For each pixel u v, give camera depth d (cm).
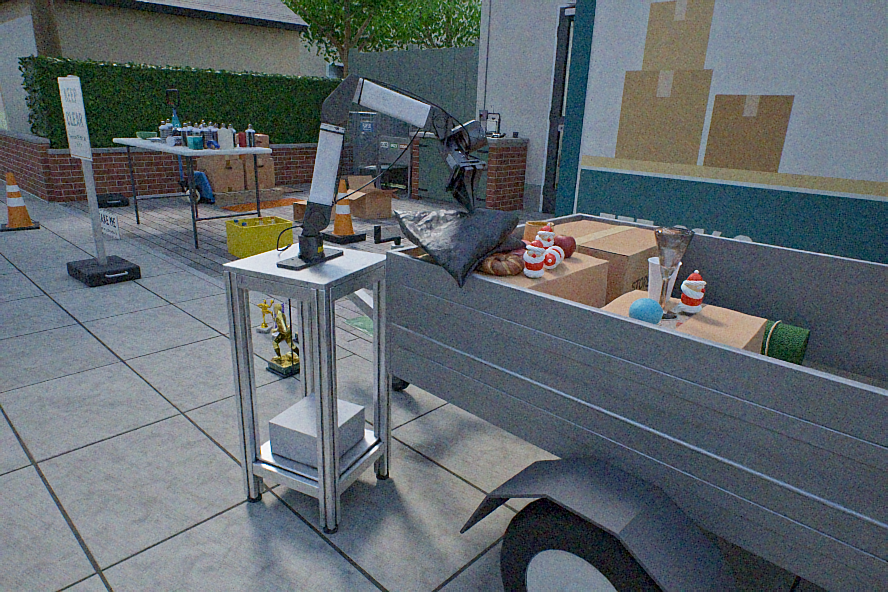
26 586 133.3
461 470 181.6
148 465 178.6
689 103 285.4
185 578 136.9
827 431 83.5
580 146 331.6
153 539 148.8
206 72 696.4
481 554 147.9
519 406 124.4
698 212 293.4
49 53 663.0
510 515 162.3
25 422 199.3
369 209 572.2
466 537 153.4
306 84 793.1
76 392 220.6
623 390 106.1
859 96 238.5
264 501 164.4
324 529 152.6
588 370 110.6
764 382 88.6
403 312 145.8
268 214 582.9
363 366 251.4
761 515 92.8
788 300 166.5
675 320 118.0
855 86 238.7
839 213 251.8
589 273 142.4
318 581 137.5
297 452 156.6
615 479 107.0
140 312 305.0
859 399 80.2
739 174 276.4
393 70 768.2
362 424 168.4
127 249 430.1
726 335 111.0
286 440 157.2
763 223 273.6
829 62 243.0
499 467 183.9
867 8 230.8
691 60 280.5
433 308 137.0
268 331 284.5
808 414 85.2
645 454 105.8
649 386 101.9
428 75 726.3
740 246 172.4
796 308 165.5
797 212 262.9
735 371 91.3
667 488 104.1
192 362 249.4
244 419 154.4
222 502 163.4
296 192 732.2
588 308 108.0
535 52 613.2
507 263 129.9
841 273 156.0
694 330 112.9
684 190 296.0
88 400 215.1
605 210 329.1
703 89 279.5
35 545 145.5
